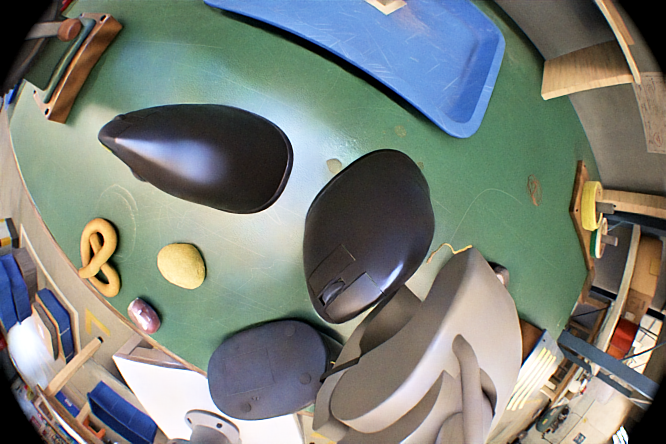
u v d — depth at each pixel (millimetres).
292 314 202
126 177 156
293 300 200
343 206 157
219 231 181
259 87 169
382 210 140
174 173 104
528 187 236
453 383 68
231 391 147
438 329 78
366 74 182
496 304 96
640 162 137
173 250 159
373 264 122
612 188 285
